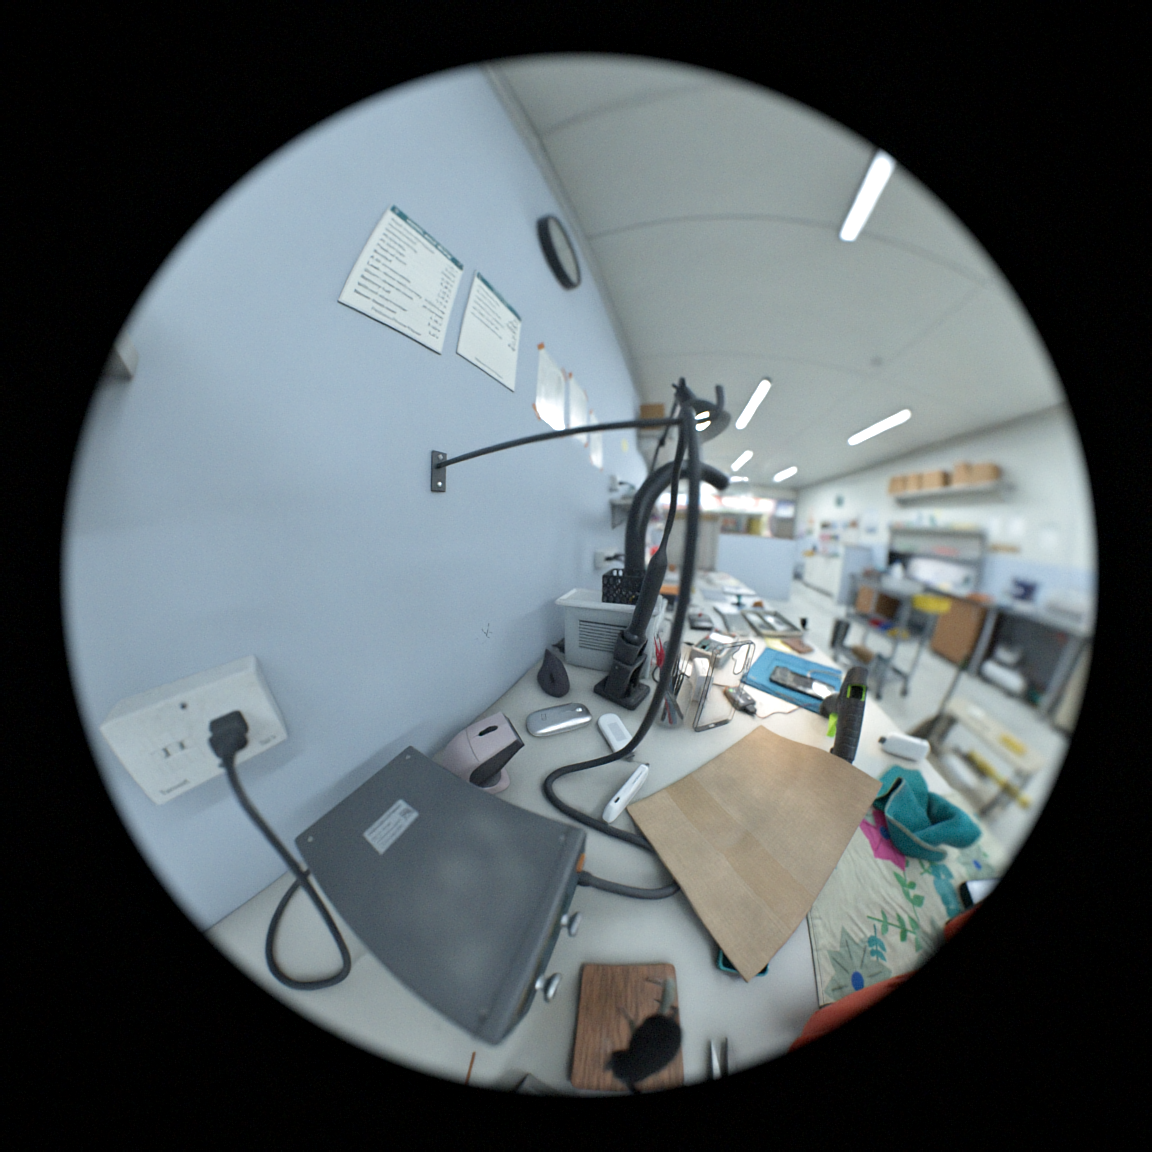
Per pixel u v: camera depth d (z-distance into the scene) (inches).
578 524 29.61
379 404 6.67
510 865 3.42
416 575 10.06
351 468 6.36
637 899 3.81
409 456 8.78
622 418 52.32
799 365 43.68
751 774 8.27
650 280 30.43
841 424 64.45
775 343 39.28
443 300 7.05
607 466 40.92
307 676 5.00
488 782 8.50
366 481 7.10
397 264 3.92
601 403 35.52
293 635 4.70
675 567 77.58
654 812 7.46
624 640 15.68
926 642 43.29
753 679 16.62
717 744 11.08
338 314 3.36
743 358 51.21
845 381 39.22
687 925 2.51
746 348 46.13
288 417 3.54
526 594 19.69
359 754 6.30
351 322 3.98
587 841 6.42
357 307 3.78
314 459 4.89
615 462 46.69
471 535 13.41
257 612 3.52
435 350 8.08
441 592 11.60
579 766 10.08
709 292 30.09
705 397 82.39
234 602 2.80
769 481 203.22
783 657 19.17
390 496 8.29
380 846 2.84
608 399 39.59
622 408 52.15
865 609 85.81
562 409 22.57
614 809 7.10
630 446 63.91
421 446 9.26
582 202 12.54
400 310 5.44
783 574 131.15
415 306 5.95
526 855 3.78
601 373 34.64
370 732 7.09
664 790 8.62
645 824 6.83
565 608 20.41
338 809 3.25
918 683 28.34
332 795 4.49
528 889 2.83
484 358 11.29
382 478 7.76
